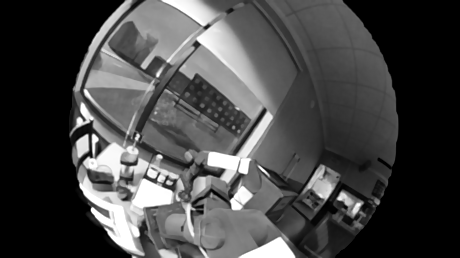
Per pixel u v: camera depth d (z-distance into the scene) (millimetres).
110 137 470
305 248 733
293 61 1044
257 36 746
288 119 1323
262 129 1168
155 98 708
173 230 102
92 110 361
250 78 841
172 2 339
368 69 406
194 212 134
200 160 429
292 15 702
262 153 1254
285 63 986
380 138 635
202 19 513
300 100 1360
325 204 2136
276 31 816
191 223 105
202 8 470
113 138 497
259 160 1269
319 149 2757
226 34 632
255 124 1272
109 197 132
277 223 1646
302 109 1452
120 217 79
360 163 1750
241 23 645
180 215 134
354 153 1849
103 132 418
